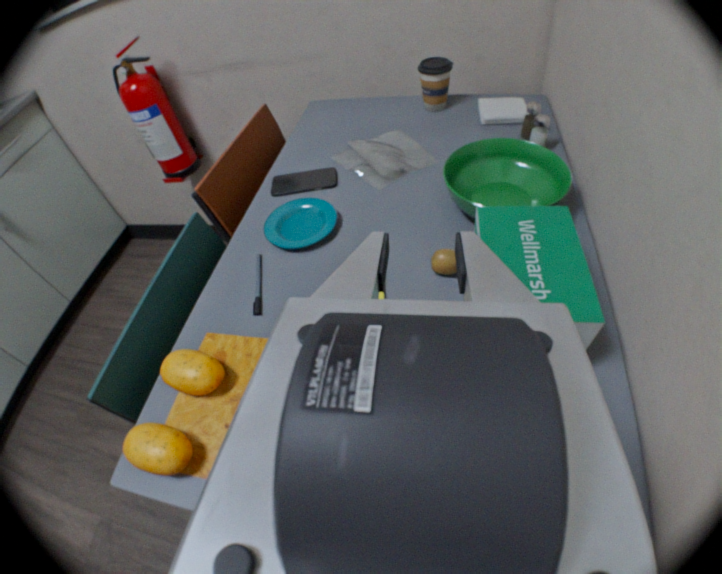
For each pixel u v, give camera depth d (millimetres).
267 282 663
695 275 347
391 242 687
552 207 518
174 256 678
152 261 1854
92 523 1074
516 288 129
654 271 431
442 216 715
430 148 868
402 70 1088
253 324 607
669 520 333
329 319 62
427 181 790
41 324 1460
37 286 1437
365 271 144
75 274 1626
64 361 1516
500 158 752
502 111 910
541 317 85
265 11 1002
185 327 621
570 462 57
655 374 412
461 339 54
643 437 421
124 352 560
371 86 1144
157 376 615
